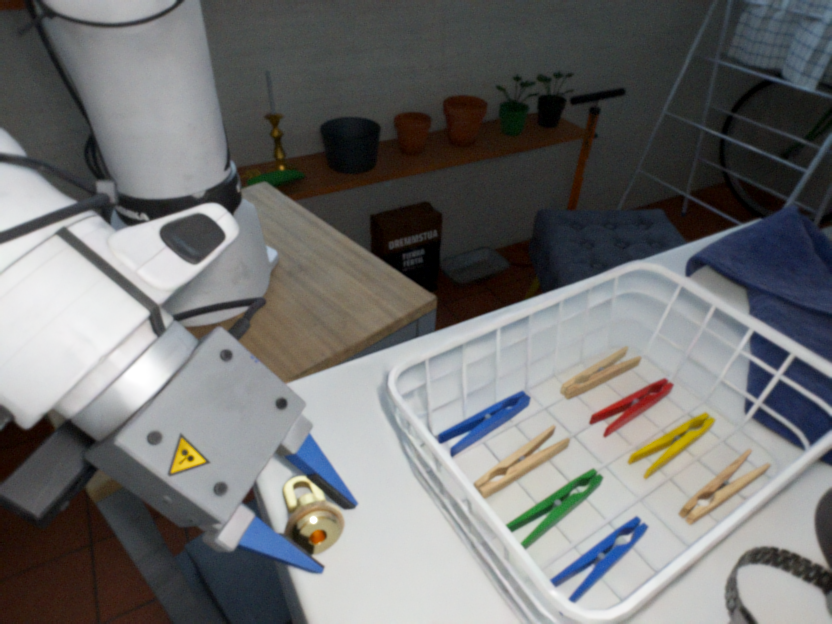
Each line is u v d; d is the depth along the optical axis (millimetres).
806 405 378
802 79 1709
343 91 1574
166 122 453
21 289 203
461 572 298
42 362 208
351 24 1476
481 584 294
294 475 342
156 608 1170
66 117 1286
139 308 227
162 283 241
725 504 335
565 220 1620
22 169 225
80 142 1330
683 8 2015
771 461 360
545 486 341
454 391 400
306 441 301
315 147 1633
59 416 477
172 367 241
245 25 1355
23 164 216
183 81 439
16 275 203
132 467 235
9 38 1155
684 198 2688
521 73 1836
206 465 241
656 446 349
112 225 582
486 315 468
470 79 1754
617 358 416
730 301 492
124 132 452
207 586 985
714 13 2107
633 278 515
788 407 378
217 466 244
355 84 1579
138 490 259
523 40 1765
